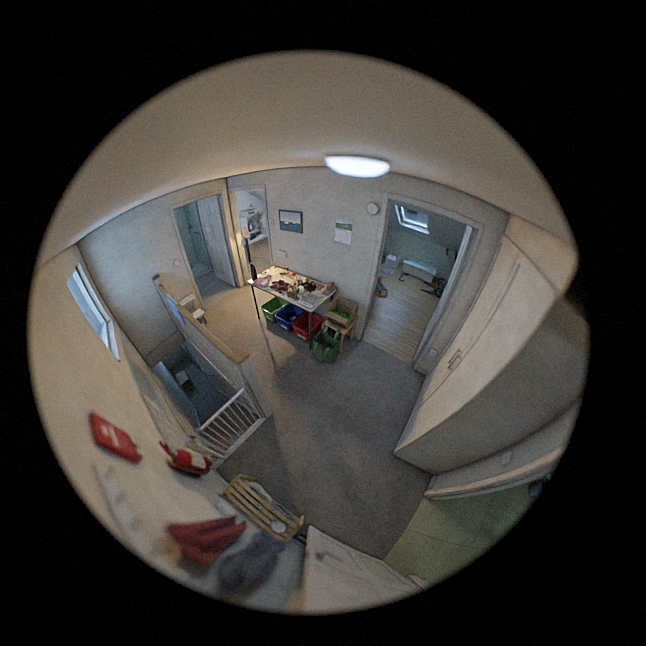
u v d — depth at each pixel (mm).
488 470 765
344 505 1428
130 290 2112
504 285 817
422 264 4394
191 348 3510
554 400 384
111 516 170
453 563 594
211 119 104
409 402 2208
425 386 2136
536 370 454
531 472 363
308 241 2442
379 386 2401
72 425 283
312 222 2217
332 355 2531
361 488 1545
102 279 1638
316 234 2298
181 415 2484
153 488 521
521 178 97
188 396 5043
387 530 1166
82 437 306
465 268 1405
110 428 517
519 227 644
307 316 3116
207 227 3387
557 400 367
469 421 876
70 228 231
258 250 5500
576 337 240
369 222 1796
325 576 364
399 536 1087
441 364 1874
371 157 507
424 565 723
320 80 56
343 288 2569
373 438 1932
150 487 507
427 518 1166
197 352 3029
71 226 220
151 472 623
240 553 432
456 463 1166
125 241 1729
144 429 955
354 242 2057
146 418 1136
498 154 81
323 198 1916
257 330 3137
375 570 588
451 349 1722
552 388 390
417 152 262
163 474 717
